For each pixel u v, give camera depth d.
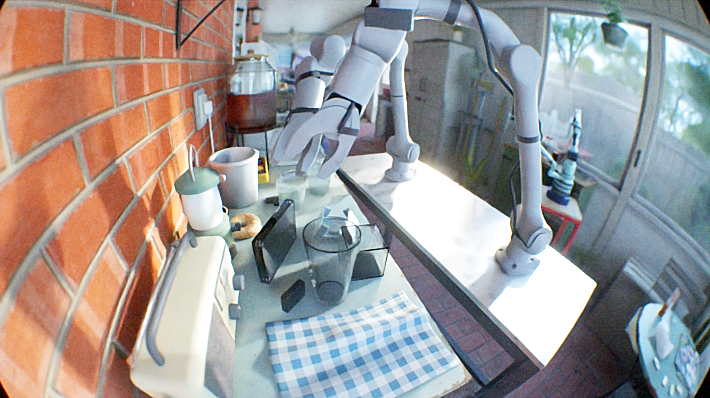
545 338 0.320
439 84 2.649
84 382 0.086
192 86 0.588
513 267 0.487
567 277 0.452
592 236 1.440
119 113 0.237
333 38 0.496
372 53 0.327
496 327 0.381
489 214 0.708
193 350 0.186
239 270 0.463
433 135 2.925
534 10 1.541
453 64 2.462
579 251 1.463
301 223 0.625
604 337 0.913
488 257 0.532
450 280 0.495
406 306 0.416
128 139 0.269
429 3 0.291
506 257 0.501
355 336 0.338
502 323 0.367
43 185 0.098
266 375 0.284
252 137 1.060
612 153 3.102
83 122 0.160
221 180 0.586
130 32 0.220
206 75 0.742
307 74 0.505
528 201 0.425
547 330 0.334
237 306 0.319
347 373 0.299
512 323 0.363
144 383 0.137
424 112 3.029
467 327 1.242
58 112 0.112
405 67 4.018
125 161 0.266
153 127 0.357
